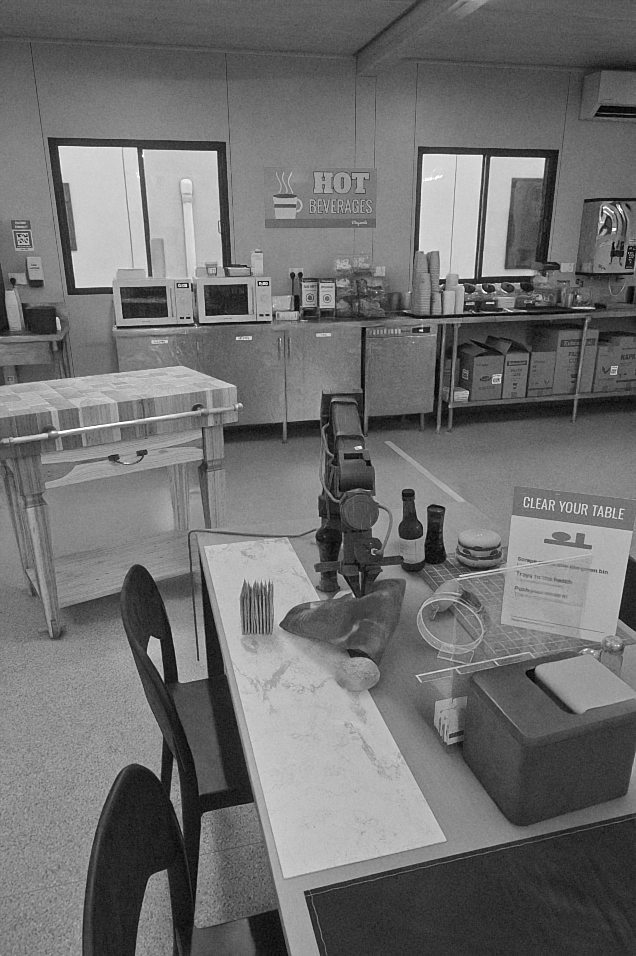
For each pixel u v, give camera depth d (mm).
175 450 2675
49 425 2327
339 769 990
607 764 899
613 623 1270
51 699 2292
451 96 5068
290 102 4815
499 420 5713
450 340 5722
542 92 5222
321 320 4940
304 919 774
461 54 4832
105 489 4212
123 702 2274
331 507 1657
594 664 979
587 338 5465
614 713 880
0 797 1891
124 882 852
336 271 5034
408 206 5262
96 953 686
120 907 820
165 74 4572
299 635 1313
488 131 5220
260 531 1799
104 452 2520
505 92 5154
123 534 3568
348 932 759
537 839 873
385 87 4936
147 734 2126
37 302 4847
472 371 5297
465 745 992
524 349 5397
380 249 5321
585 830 886
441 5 3500
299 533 1785
